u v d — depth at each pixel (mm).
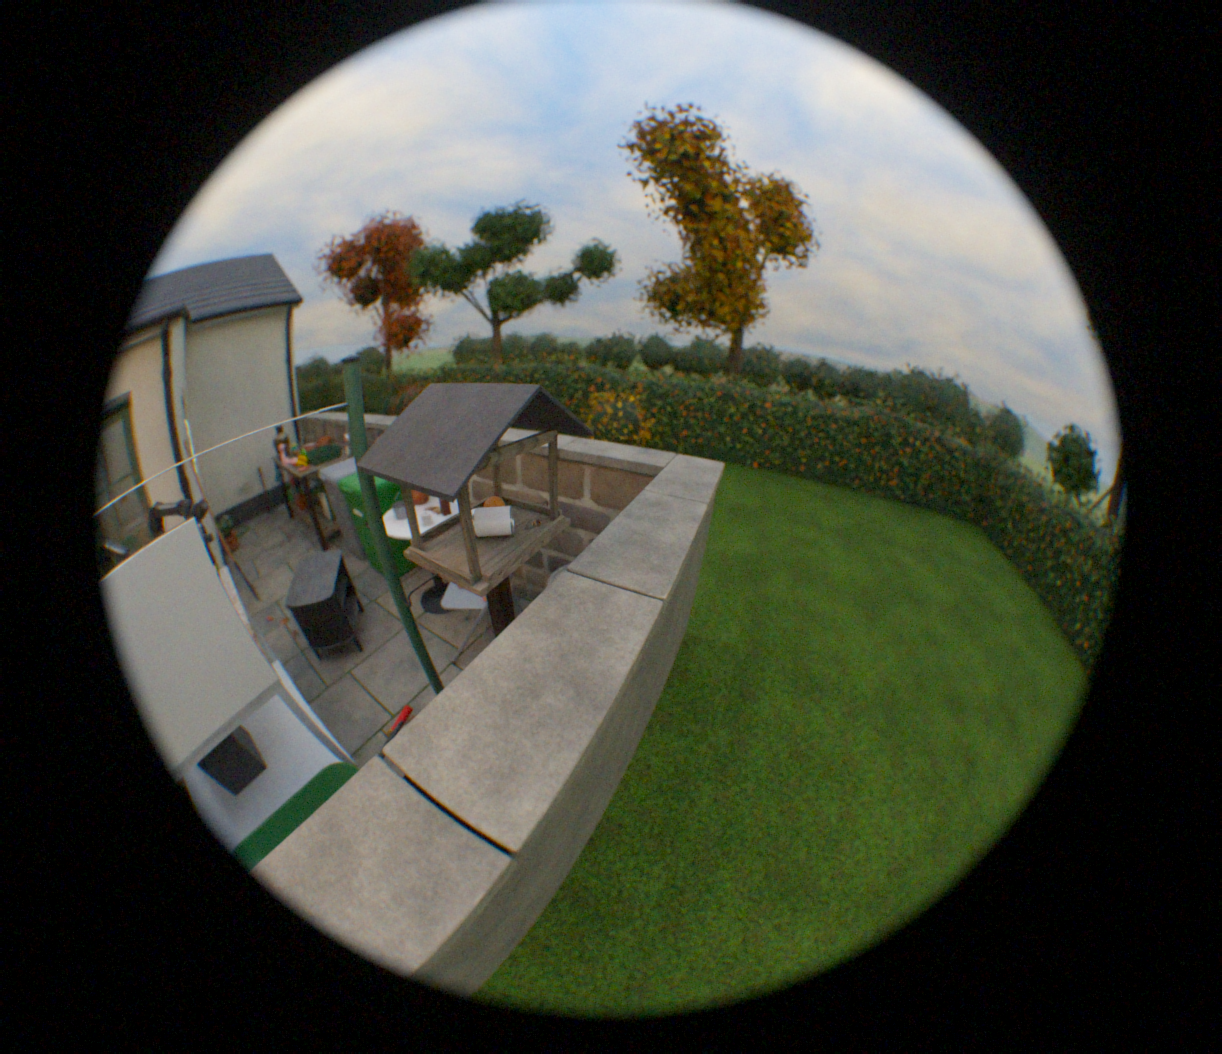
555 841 478
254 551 2404
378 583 2383
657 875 802
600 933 536
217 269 1880
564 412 799
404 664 1726
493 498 977
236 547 2346
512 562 792
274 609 1808
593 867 840
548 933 517
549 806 326
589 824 828
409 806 277
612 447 1852
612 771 894
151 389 585
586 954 431
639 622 671
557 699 492
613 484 1772
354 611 1836
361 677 1549
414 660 1772
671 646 1468
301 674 1402
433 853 223
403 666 1710
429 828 256
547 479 1941
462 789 324
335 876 128
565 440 1950
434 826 261
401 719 974
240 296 2003
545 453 1856
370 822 231
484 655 560
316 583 1533
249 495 2924
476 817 289
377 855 190
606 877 797
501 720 442
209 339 1745
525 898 387
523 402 647
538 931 520
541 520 1010
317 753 858
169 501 901
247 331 2276
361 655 1700
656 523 1070
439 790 313
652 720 1586
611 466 1718
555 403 748
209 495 2279
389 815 253
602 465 1738
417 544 792
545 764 382
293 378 3233
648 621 674
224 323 1880
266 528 2858
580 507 1921
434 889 175
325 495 2686
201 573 396
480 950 205
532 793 338
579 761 401
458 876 203
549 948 445
